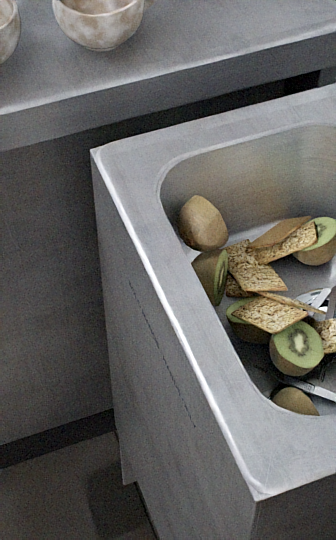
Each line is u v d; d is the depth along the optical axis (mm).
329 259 981
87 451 1666
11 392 1410
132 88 967
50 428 1534
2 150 964
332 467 708
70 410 1514
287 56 1016
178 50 988
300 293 977
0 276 1198
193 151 919
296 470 706
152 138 928
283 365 877
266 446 720
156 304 830
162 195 905
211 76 996
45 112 947
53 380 1428
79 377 1449
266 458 713
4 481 1629
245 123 944
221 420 733
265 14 1028
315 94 970
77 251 1218
